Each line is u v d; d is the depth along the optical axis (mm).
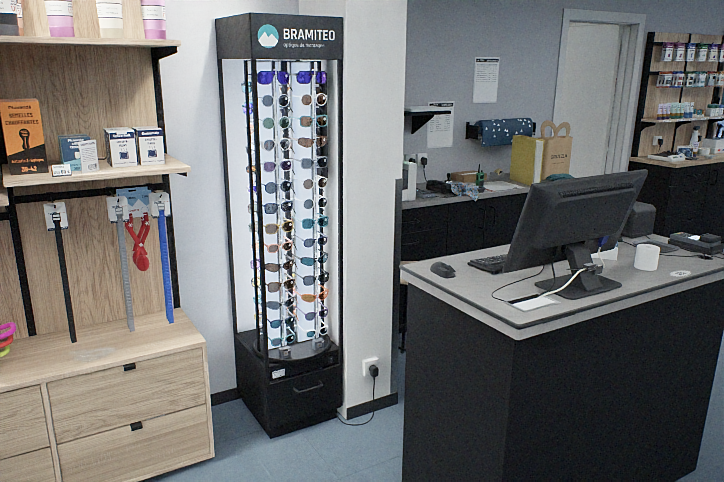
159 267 2729
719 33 5578
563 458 2083
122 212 2332
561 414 2010
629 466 2331
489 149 4492
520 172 4260
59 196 2390
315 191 2654
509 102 4475
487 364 1916
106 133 2252
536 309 1845
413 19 3877
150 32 2148
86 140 2171
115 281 2645
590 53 5383
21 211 2387
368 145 2652
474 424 2019
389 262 2878
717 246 2378
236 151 2826
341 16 2476
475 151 4427
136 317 2710
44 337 2508
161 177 2632
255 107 2356
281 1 2755
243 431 2891
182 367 2468
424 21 3923
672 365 2303
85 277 2576
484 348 1917
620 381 2144
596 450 2179
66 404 2264
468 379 2013
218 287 2955
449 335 2071
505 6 4229
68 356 2349
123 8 2389
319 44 2425
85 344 2449
